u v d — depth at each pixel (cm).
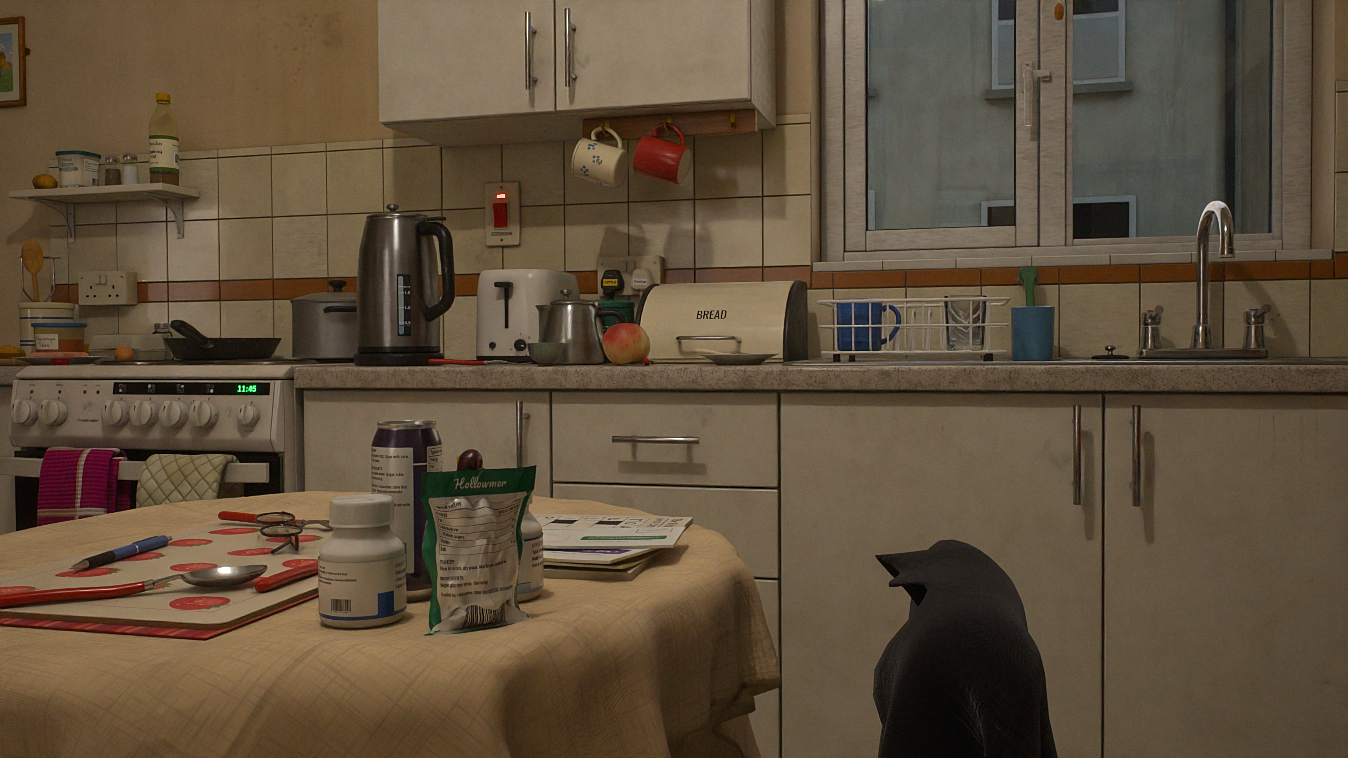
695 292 219.3
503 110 220.9
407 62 226.1
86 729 61.6
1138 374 163.7
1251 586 162.5
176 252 275.8
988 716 68.0
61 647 67.9
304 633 72.9
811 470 178.8
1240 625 163.0
